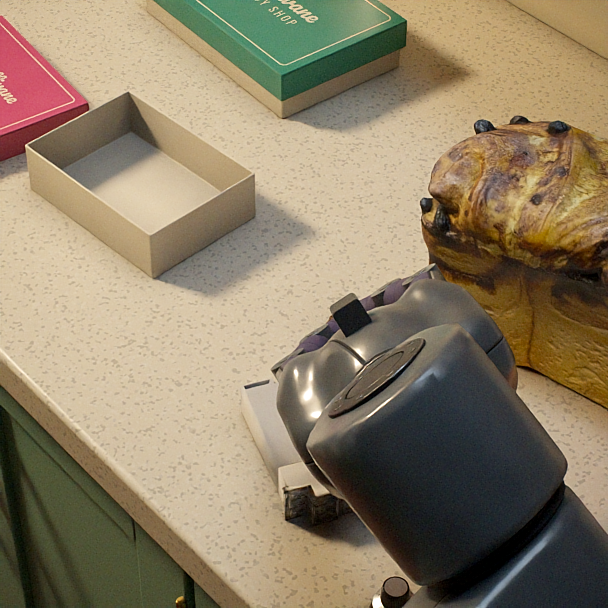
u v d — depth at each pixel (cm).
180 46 129.1
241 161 118.3
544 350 100.7
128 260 110.2
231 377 102.2
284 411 77.2
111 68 126.8
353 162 118.3
